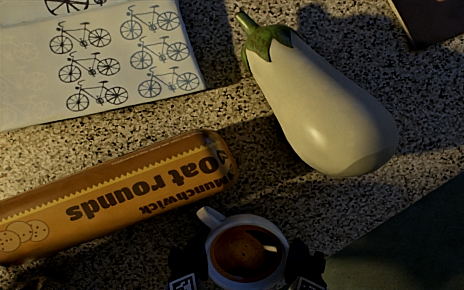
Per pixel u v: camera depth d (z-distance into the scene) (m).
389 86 0.280
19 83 0.260
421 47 0.274
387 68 0.280
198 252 0.223
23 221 0.219
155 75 0.262
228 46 0.276
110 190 0.219
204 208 0.241
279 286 0.289
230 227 0.228
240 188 0.283
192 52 0.260
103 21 0.258
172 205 0.226
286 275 0.220
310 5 0.275
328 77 0.218
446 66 0.280
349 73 0.279
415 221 1.044
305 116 0.216
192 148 0.219
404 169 0.285
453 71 0.281
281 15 0.275
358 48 0.278
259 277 0.241
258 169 0.282
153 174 0.219
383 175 0.285
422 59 0.280
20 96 0.260
